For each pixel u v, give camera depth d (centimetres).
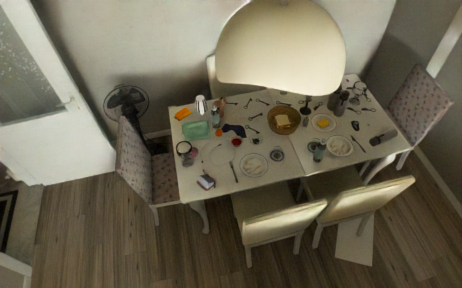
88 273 225.2
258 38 54.0
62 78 191.0
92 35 208.2
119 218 255.1
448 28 200.3
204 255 232.7
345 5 239.0
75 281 221.3
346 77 247.3
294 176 188.3
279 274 221.2
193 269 226.0
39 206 264.0
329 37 55.1
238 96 237.1
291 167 192.7
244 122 219.1
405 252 226.0
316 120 217.0
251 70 55.6
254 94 237.8
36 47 169.0
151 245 239.1
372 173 235.2
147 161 225.2
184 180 189.6
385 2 244.7
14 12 149.3
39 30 161.5
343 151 198.4
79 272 225.8
